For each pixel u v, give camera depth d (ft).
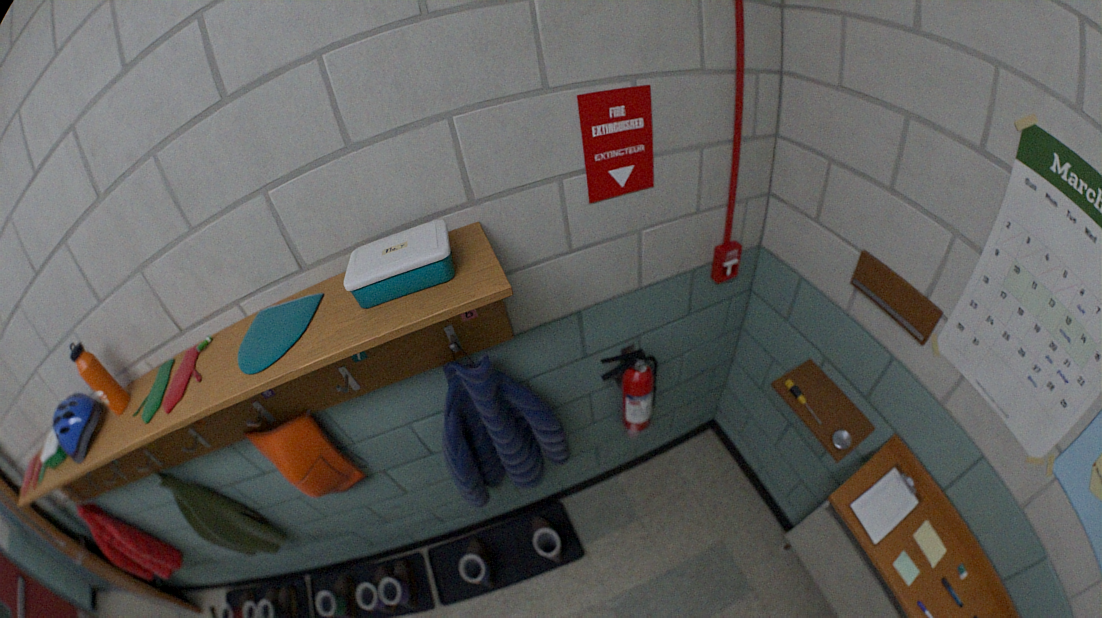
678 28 2.168
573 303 3.494
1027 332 1.216
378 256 2.066
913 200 1.970
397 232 2.476
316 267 2.369
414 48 1.764
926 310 2.105
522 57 2.029
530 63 2.072
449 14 1.703
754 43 2.383
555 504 6.039
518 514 5.978
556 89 2.246
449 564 5.443
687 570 4.926
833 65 2.095
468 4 1.699
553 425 3.749
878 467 2.664
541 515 5.959
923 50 1.290
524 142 2.411
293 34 1.399
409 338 2.966
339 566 5.306
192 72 1.195
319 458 3.119
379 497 4.329
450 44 1.827
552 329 3.604
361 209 2.266
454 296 2.032
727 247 3.674
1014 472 1.328
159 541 3.147
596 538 5.558
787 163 3.111
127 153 1.193
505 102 2.193
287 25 1.345
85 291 1.400
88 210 1.164
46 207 0.845
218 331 2.241
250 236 2.008
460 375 3.158
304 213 2.105
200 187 1.642
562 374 4.068
